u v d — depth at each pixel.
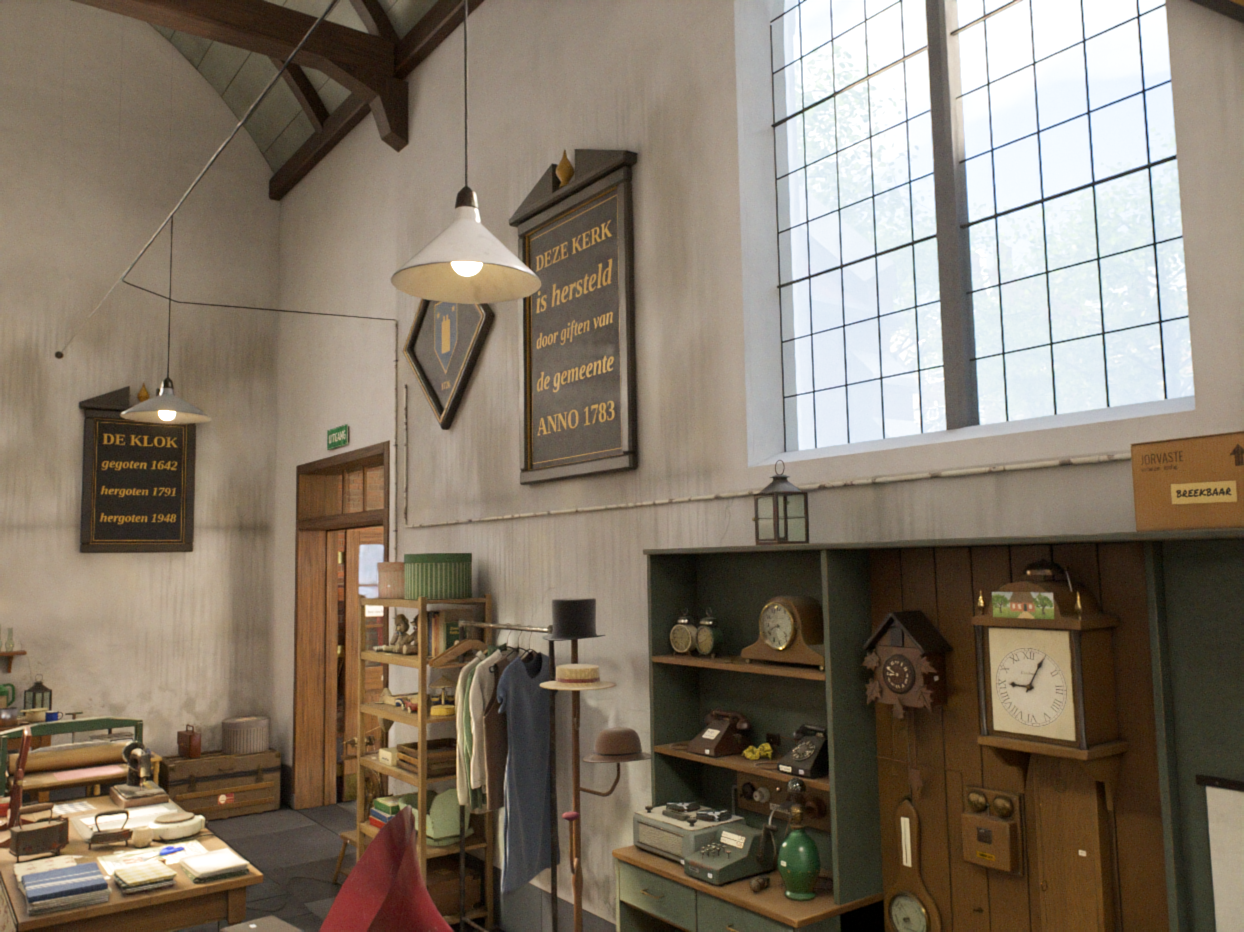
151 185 8.011
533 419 4.953
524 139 5.192
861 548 2.948
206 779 7.333
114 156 7.865
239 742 7.566
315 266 7.794
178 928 3.451
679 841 3.350
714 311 3.909
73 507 7.478
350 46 6.207
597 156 4.510
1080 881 2.498
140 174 7.968
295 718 7.690
